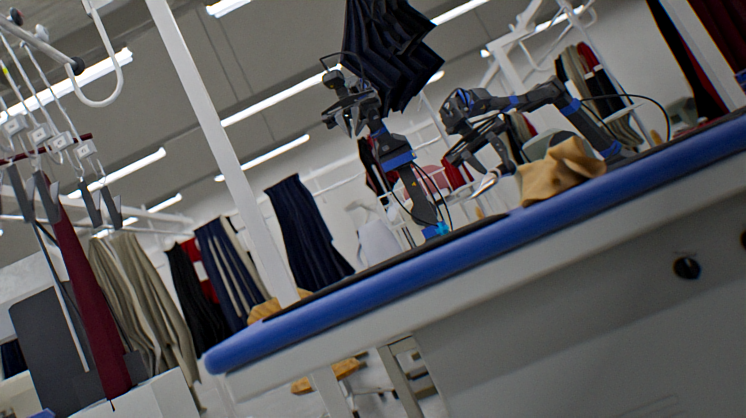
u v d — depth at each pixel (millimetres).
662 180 1268
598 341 1446
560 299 1473
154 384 2563
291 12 13940
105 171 9336
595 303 1458
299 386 4105
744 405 1376
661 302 1434
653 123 12265
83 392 2685
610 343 1441
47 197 1605
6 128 1635
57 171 14459
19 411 3677
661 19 3879
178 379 2824
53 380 3036
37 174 1621
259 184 13544
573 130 12519
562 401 1443
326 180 13290
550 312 1473
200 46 14228
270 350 1366
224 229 6316
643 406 1412
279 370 1369
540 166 1479
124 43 5785
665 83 12324
